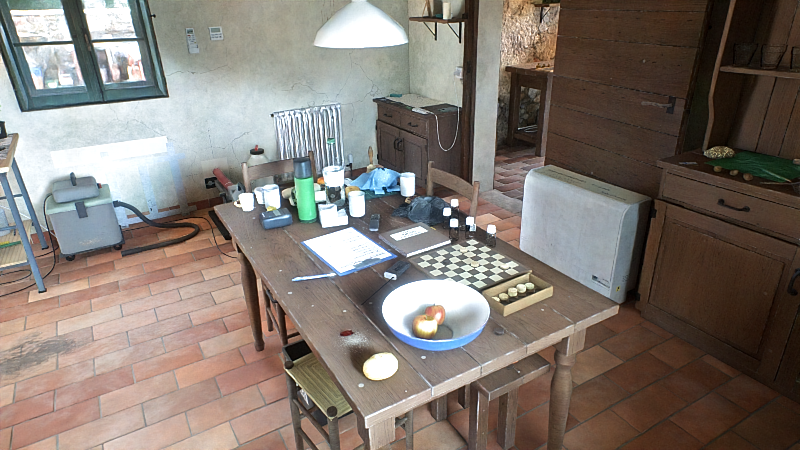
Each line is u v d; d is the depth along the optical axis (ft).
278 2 13.382
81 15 11.504
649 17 8.277
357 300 5.280
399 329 4.602
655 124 8.534
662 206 8.023
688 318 8.110
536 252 10.630
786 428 6.882
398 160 15.128
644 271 8.577
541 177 10.129
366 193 7.991
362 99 15.499
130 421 7.260
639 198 8.847
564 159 10.643
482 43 13.025
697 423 6.965
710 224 7.452
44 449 6.892
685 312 8.129
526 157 17.618
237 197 11.691
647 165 8.828
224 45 13.080
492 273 5.621
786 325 6.923
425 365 4.351
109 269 11.239
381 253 6.171
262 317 9.420
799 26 7.225
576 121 10.129
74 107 11.962
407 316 4.810
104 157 12.588
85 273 11.113
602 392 7.495
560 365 5.528
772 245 6.830
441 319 4.685
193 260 11.494
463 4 13.083
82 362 8.448
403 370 4.302
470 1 12.494
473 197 6.880
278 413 7.287
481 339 4.648
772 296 6.990
